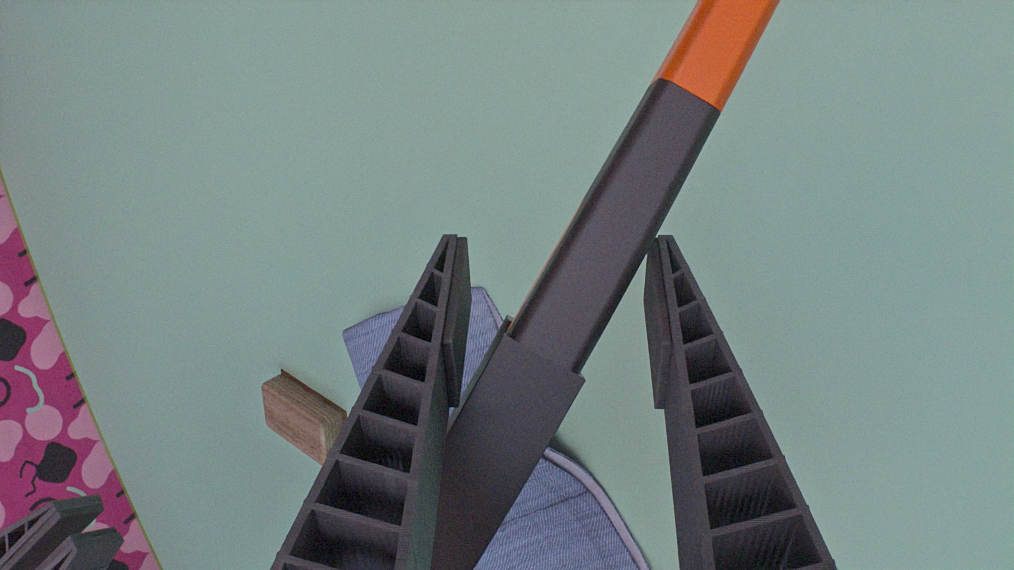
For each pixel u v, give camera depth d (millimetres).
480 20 403
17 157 885
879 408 336
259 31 517
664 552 443
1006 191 276
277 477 708
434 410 149
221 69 558
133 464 954
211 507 835
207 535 873
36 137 826
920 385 321
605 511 459
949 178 288
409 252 494
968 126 278
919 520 339
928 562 342
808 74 310
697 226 365
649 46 350
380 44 452
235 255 626
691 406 142
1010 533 313
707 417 151
